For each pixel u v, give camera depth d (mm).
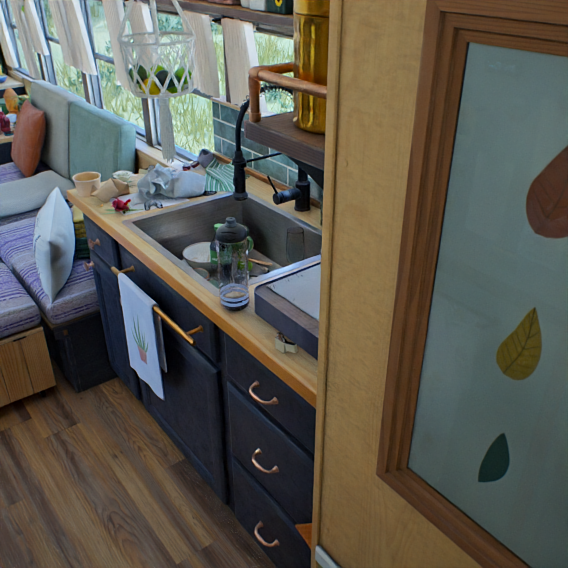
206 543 1987
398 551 786
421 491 680
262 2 1771
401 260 583
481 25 445
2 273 2591
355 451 795
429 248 561
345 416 788
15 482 2211
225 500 1953
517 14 416
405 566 784
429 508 672
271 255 2152
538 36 414
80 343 2538
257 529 1733
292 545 1621
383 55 551
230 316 1493
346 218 664
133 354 2026
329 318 749
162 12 2610
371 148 600
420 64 494
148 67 2013
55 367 2791
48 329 2514
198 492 2167
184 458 2307
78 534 2019
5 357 2395
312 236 1921
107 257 2143
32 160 3535
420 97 505
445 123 503
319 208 2056
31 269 2650
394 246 616
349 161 631
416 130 519
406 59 531
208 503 2125
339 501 871
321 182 710
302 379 1283
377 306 667
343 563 920
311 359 1342
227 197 2172
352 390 757
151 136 3013
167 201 2125
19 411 2537
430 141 516
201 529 2033
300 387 1284
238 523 2053
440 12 465
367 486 798
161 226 2054
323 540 950
